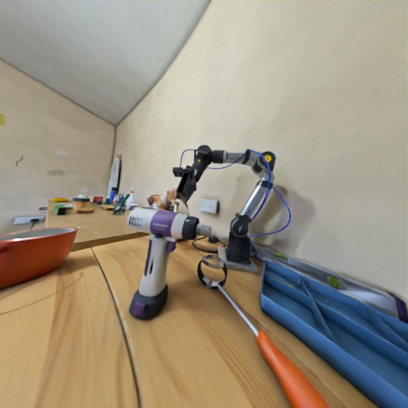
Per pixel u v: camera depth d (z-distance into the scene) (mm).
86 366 156
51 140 1928
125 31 1125
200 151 406
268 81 593
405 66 391
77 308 211
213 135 779
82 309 209
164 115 1249
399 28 412
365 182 381
